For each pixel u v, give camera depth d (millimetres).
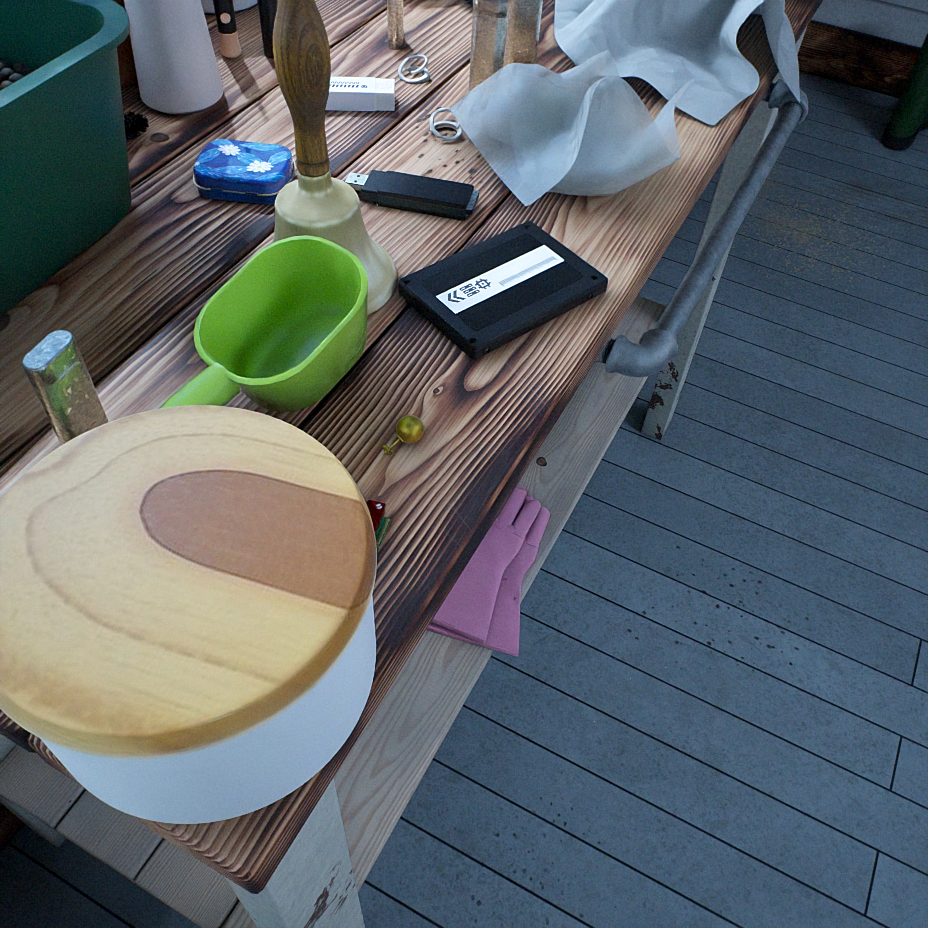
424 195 530
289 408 412
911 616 1366
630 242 528
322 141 423
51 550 260
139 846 864
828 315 1828
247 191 528
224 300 408
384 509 383
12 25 485
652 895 1088
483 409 433
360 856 868
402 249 513
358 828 885
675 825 1144
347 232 450
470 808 1146
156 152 566
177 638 244
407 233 524
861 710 1261
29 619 245
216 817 282
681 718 1240
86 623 245
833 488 1526
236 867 293
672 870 1108
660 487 1509
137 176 549
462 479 404
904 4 2304
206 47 575
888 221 2061
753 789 1179
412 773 923
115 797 271
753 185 672
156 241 507
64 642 241
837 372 1717
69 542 262
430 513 391
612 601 1358
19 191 428
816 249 1976
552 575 1384
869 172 2196
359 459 409
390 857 1102
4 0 476
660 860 1115
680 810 1157
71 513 269
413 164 572
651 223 542
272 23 635
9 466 397
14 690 232
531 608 1343
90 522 267
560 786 1170
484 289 478
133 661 239
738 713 1249
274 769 271
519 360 457
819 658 1311
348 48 672
